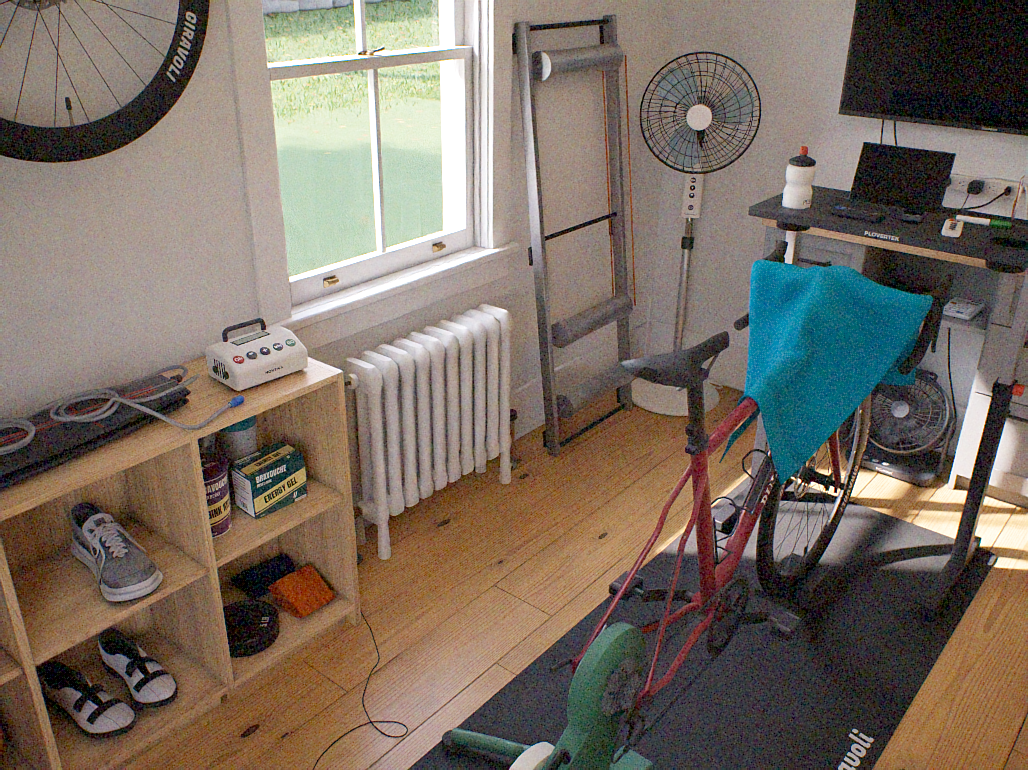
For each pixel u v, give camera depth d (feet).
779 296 7.245
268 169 7.377
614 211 10.977
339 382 7.077
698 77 11.495
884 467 10.423
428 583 8.627
